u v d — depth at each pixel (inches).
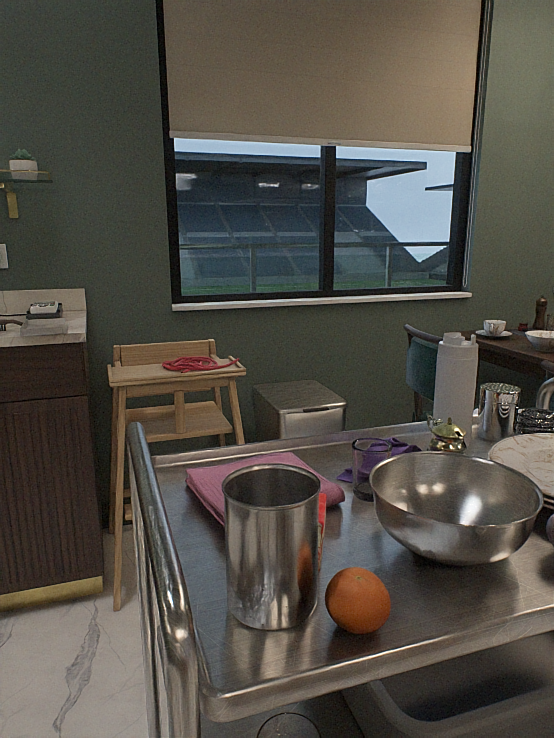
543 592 23.45
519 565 25.34
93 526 69.36
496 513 28.00
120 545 69.88
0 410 62.65
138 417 78.11
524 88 96.16
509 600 22.94
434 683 34.32
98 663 62.19
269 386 89.71
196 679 16.95
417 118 92.73
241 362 91.35
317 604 22.71
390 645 20.46
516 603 22.76
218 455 37.00
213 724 31.75
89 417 66.80
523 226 102.81
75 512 68.08
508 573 24.75
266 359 92.64
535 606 22.58
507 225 101.64
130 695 57.89
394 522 24.53
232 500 20.43
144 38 75.85
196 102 81.20
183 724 16.93
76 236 78.92
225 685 18.69
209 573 24.79
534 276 106.30
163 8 77.17
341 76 87.11
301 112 86.38
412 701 33.02
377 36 87.50
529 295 106.99
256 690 17.56
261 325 90.95
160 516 22.08
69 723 54.67
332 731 31.28
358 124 89.74
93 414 85.60
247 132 84.49
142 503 23.52
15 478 64.83
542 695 26.47
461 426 38.30
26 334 60.56
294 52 84.00
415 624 21.55
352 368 98.31
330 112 87.83
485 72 93.83
